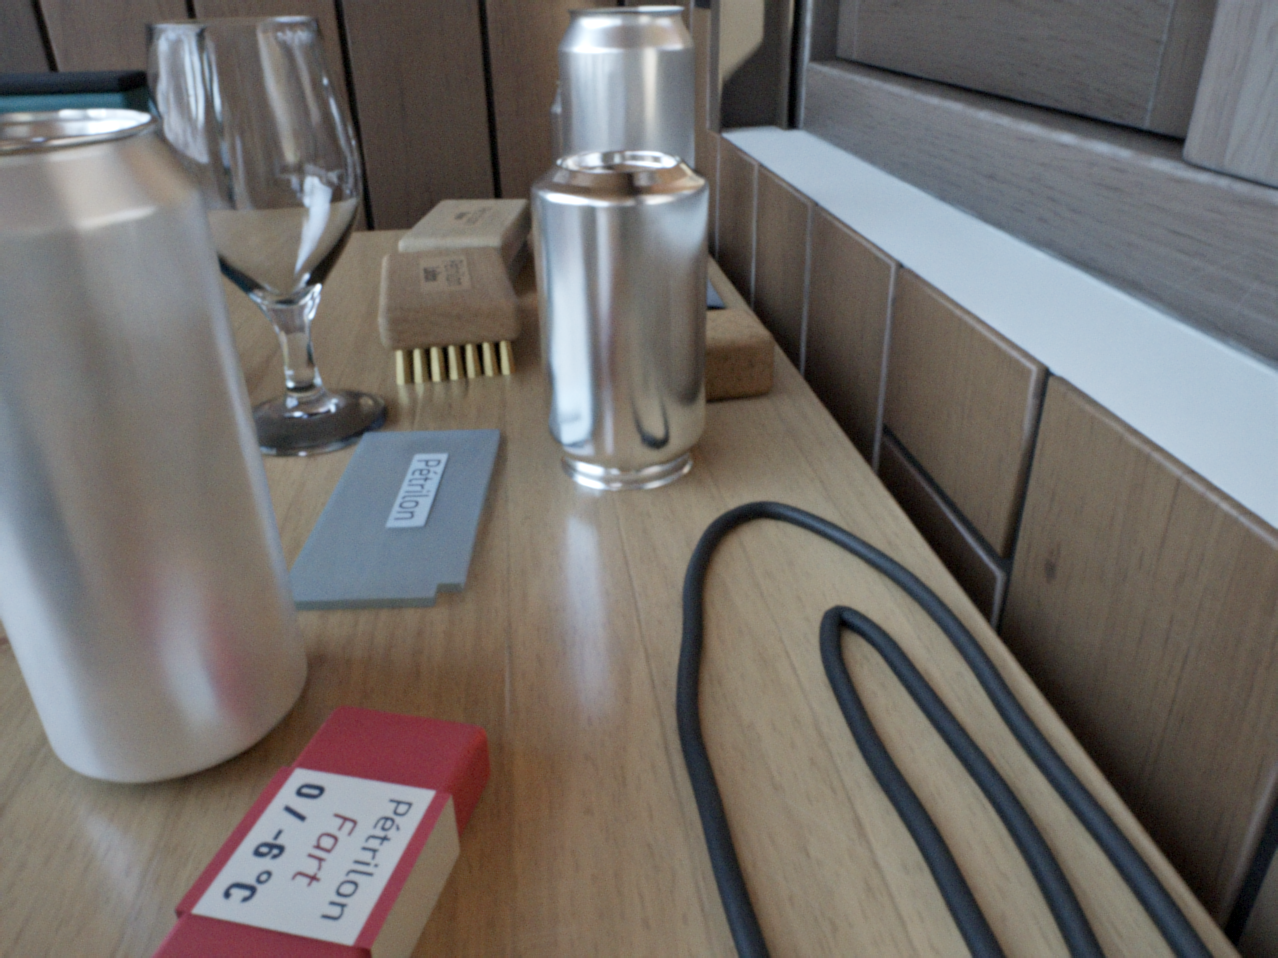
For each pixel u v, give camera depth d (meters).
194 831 0.234
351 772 0.225
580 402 0.365
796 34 0.738
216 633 0.231
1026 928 0.205
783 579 0.325
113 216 0.187
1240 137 0.297
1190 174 0.320
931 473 0.389
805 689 0.275
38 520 0.203
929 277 0.394
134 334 0.196
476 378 0.494
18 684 0.284
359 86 0.875
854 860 0.222
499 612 0.311
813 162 0.634
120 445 0.201
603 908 0.212
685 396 0.370
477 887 0.218
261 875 0.199
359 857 0.203
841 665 0.275
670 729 0.262
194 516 0.218
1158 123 0.363
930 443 0.387
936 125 0.508
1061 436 0.292
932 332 0.377
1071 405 0.285
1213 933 0.204
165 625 0.222
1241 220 0.299
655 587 0.322
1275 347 0.289
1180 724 0.246
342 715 0.243
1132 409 0.273
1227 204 0.304
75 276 0.185
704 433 0.429
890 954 0.201
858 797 0.239
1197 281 0.320
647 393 0.360
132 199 0.191
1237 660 0.224
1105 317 0.345
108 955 0.204
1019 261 0.412
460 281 0.507
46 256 0.181
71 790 0.246
